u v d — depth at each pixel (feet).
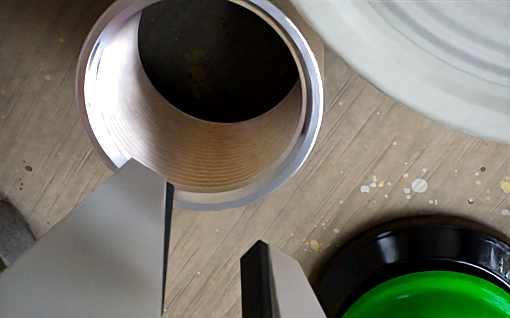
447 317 0.690
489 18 0.387
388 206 0.777
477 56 0.396
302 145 0.587
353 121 0.743
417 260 0.746
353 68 0.399
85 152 0.778
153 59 0.733
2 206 0.792
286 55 0.722
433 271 0.726
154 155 0.645
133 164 0.431
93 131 0.595
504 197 0.764
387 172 0.762
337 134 0.750
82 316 0.306
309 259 0.808
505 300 0.722
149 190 0.420
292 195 0.780
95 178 0.789
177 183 0.621
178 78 0.739
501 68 0.397
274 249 0.469
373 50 0.393
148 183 0.426
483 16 0.387
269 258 0.457
